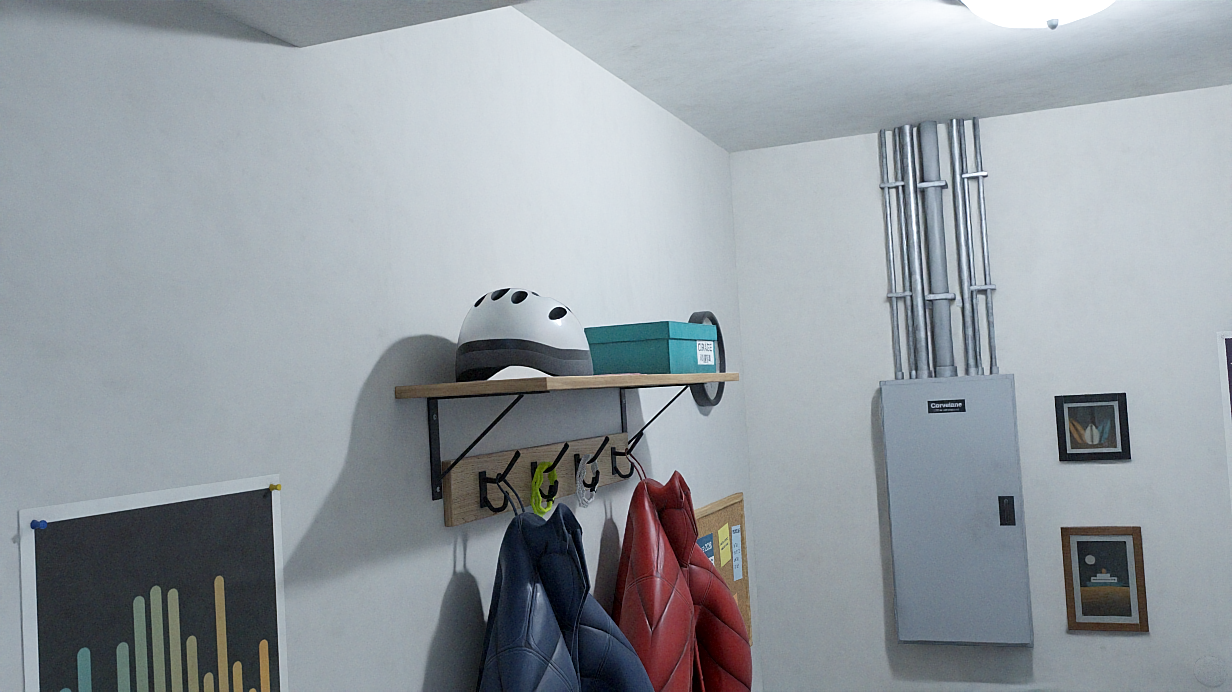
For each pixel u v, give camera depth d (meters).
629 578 2.125
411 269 1.640
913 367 3.170
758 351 3.374
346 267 1.487
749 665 2.351
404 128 1.650
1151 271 2.986
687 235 2.951
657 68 2.477
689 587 2.264
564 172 2.204
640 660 1.825
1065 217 3.067
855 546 3.254
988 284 3.101
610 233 2.418
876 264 3.251
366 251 1.534
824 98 2.827
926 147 3.142
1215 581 2.912
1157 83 2.870
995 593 3.008
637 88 2.632
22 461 0.998
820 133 3.228
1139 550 2.959
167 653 1.139
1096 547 3.003
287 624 1.322
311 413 1.394
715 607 2.290
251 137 1.324
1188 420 2.945
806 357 3.320
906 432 3.104
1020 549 2.988
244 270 1.295
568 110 2.246
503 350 1.559
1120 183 3.019
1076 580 3.021
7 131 1.008
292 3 1.269
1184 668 2.934
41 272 1.032
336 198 1.477
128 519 1.106
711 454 3.014
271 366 1.328
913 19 2.238
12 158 1.011
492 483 1.751
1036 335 3.087
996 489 3.014
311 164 1.431
